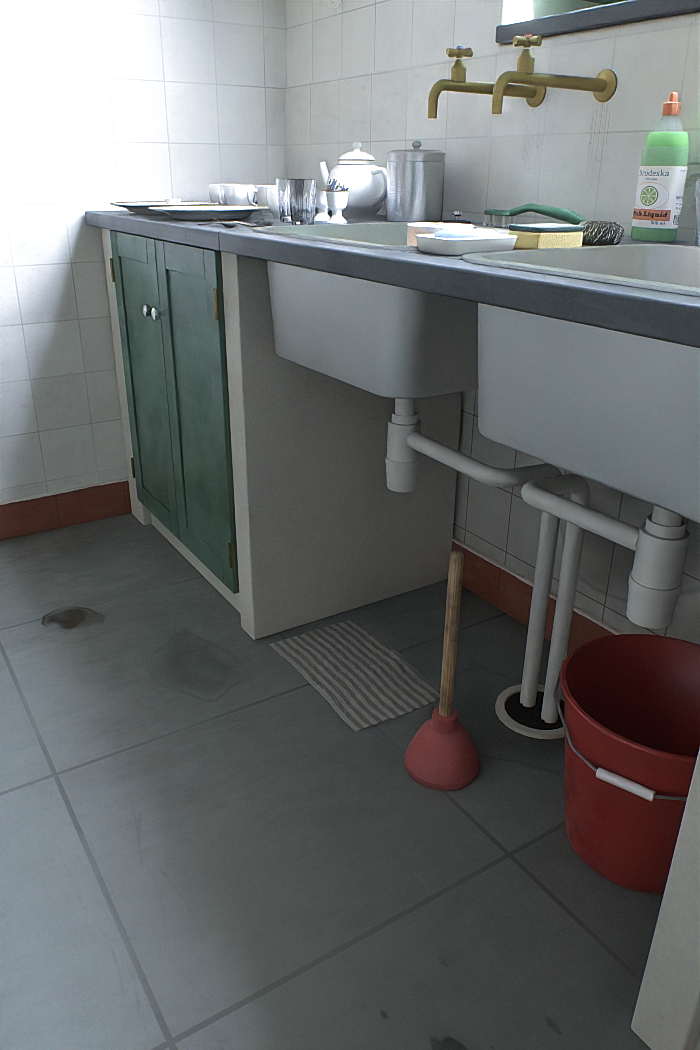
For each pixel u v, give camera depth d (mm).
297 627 1858
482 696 1619
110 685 1643
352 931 1114
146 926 1118
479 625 1872
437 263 951
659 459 824
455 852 1246
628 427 847
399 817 1313
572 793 1208
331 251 1125
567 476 1317
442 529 2005
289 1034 978
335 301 1282
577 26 1394
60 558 2176
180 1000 1018
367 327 1223
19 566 2130
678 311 682
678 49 1257
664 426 808
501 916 1138
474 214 1729
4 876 1195
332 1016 1000
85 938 1099
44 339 2160
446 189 1787
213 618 1892
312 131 2195
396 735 1505
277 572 1772
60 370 2211
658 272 1185
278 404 1624
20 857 1228
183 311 1730
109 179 2106
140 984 1037
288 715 1558
